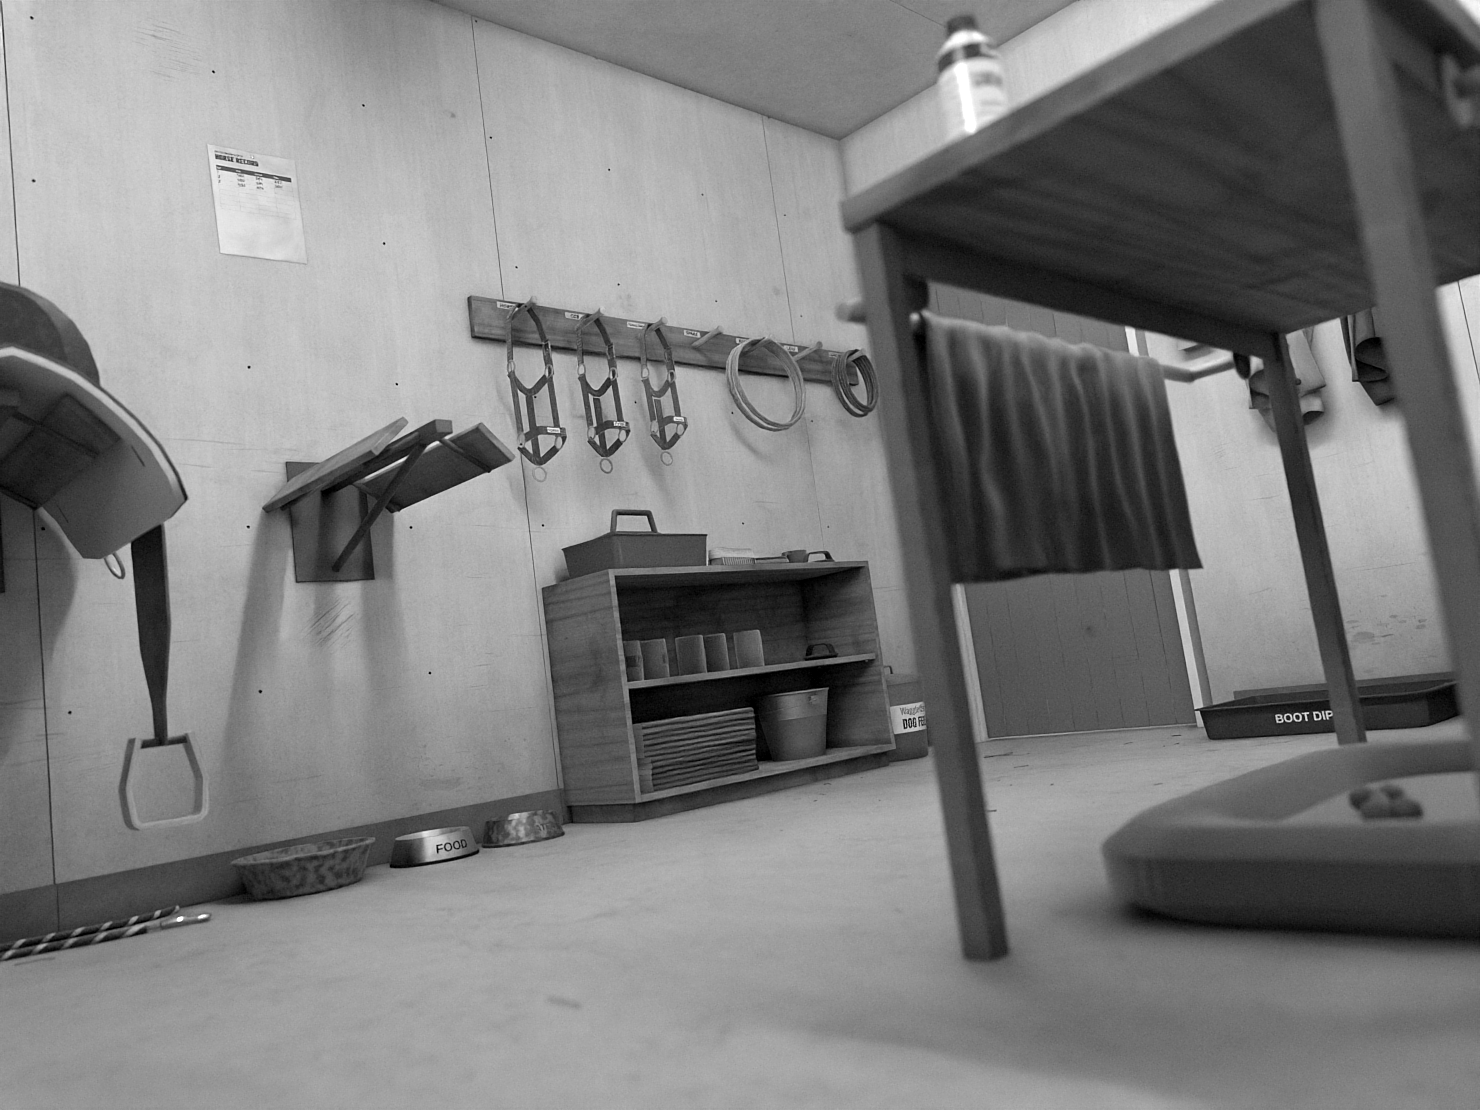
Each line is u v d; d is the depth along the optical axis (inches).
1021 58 157.58
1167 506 72.48
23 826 92.12
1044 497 62.46
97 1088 45.20
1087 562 66.06
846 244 178.22
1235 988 38.37
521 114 139.48
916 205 48.56
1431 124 47.57
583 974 53.08
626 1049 40.65
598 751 121.45
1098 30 149.26
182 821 86.16
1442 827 40.65
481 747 120.47
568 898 75.35
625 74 152.59
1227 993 37.96
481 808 119.08
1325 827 43.32
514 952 60.26
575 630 124.22
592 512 135.78
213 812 101.76
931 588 47.62
